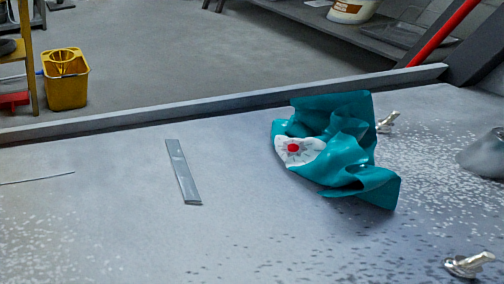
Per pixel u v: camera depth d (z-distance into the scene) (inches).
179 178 14.38
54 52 75.48
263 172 14.26
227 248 11.73
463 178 12.66
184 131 17.17
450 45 58.92
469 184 12.42
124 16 114.34
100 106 71.40
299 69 72.15
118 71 82.97
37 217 14.02
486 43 15.68
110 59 89.03
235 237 12.02
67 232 13.20
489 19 15.47
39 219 13.92
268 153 15.11
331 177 12.43
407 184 12.79
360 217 11.97
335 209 12.37
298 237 11.69
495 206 11.59
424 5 66.87
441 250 10.66
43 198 14.83
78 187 15.06
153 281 11.16
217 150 15.72
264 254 11.37
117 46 95.15
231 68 76.49
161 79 76.91
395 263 10.54
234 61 78.88
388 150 14.27
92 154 16.74
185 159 15.26
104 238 12.75
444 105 16.02
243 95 17.52
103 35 103.24
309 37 83.29
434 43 18.26
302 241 11.55
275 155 14.95
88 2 133.26
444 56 56.46
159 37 96.10
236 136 16.32
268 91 17.50
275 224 12.22
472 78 16.49
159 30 100.23
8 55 63.88
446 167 13.17
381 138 14.88
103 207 13.95
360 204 12.39
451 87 17.02
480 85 16.67
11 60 62.31
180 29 98.62
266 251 11.44
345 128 12.20
